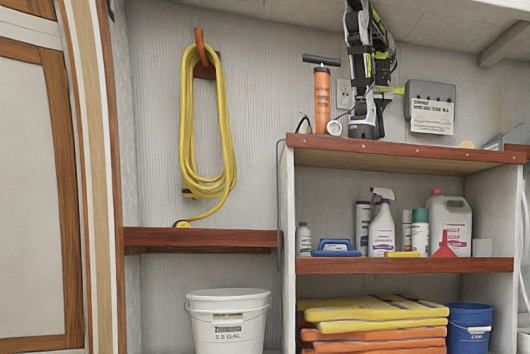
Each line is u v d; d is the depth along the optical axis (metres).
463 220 1.803
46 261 1.334
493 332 1.729
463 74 1.932
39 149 1.311
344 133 1.789
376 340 1.468
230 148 1.568
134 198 1.527
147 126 1.574
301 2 1.541
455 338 1.630
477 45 1.852
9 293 1.316
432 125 1.841
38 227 1.322
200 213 1.645
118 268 1.316
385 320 1.481
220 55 1.629
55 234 1.335
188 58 1.491
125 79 1.468
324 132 1.409
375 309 1.483
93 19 1.261
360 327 1.439
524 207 1.716
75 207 1.341
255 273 1.721
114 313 1.322
